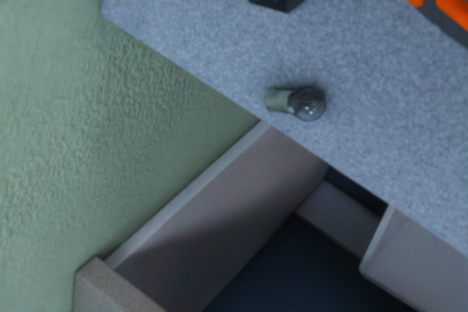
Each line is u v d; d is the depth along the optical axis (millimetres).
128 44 643
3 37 487
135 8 537
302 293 1629
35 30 514
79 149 683
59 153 654
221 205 1157
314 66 467
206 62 524
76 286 868
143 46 669
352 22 430
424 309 1488
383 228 1430
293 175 1500
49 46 541
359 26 429
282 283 1636
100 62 620
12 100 541
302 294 1627
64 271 826
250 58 496
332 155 500
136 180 850
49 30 529
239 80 514
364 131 471
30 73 541
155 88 745
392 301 1660
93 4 558
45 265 771
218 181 1063
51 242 750
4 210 628
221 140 1030
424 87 425
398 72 430
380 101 450
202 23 505
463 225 463
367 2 416
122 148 764
